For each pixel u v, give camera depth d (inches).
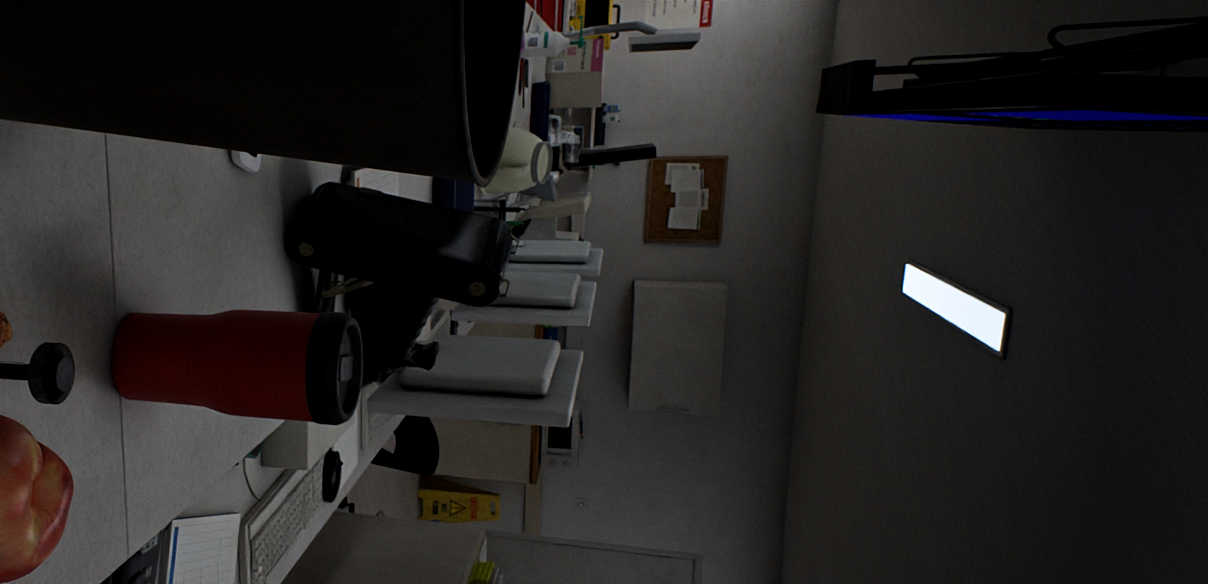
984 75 102.64
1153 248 101.56
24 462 20.06
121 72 17.20
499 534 318.11
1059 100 60.63
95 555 29.02
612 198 287.00
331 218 43.79
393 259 42.60
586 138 285.78
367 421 99.91
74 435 27.51
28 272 24.98
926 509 164.36
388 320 45.86
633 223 286.70
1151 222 102.26
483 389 65.74
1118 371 106.53
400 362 47.40
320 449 73.43
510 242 44.78
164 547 56.58
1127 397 104.55
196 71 16.48
